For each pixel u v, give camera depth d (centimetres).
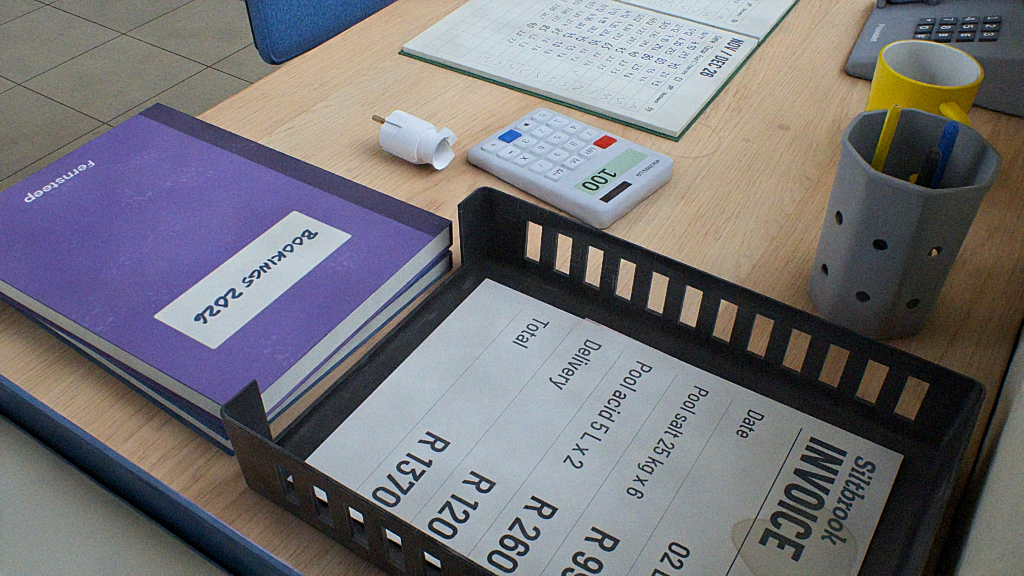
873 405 57.9
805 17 102.5
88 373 61.2
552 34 96.4
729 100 88.7
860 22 101.9
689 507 53.4
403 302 66.2
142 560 19.5
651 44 95.2
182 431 57.7
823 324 56.8
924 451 57.0
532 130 81.6
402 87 89.4
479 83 90.2
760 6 102.4
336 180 71.3
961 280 69.8
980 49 86.7
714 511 53.3
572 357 62.2
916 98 73.5
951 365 63.1
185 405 57.2
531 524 52.4
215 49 249.7
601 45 94.8
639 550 51.3
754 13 101.1
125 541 19.8
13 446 21.7
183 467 55.7
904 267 60.0
